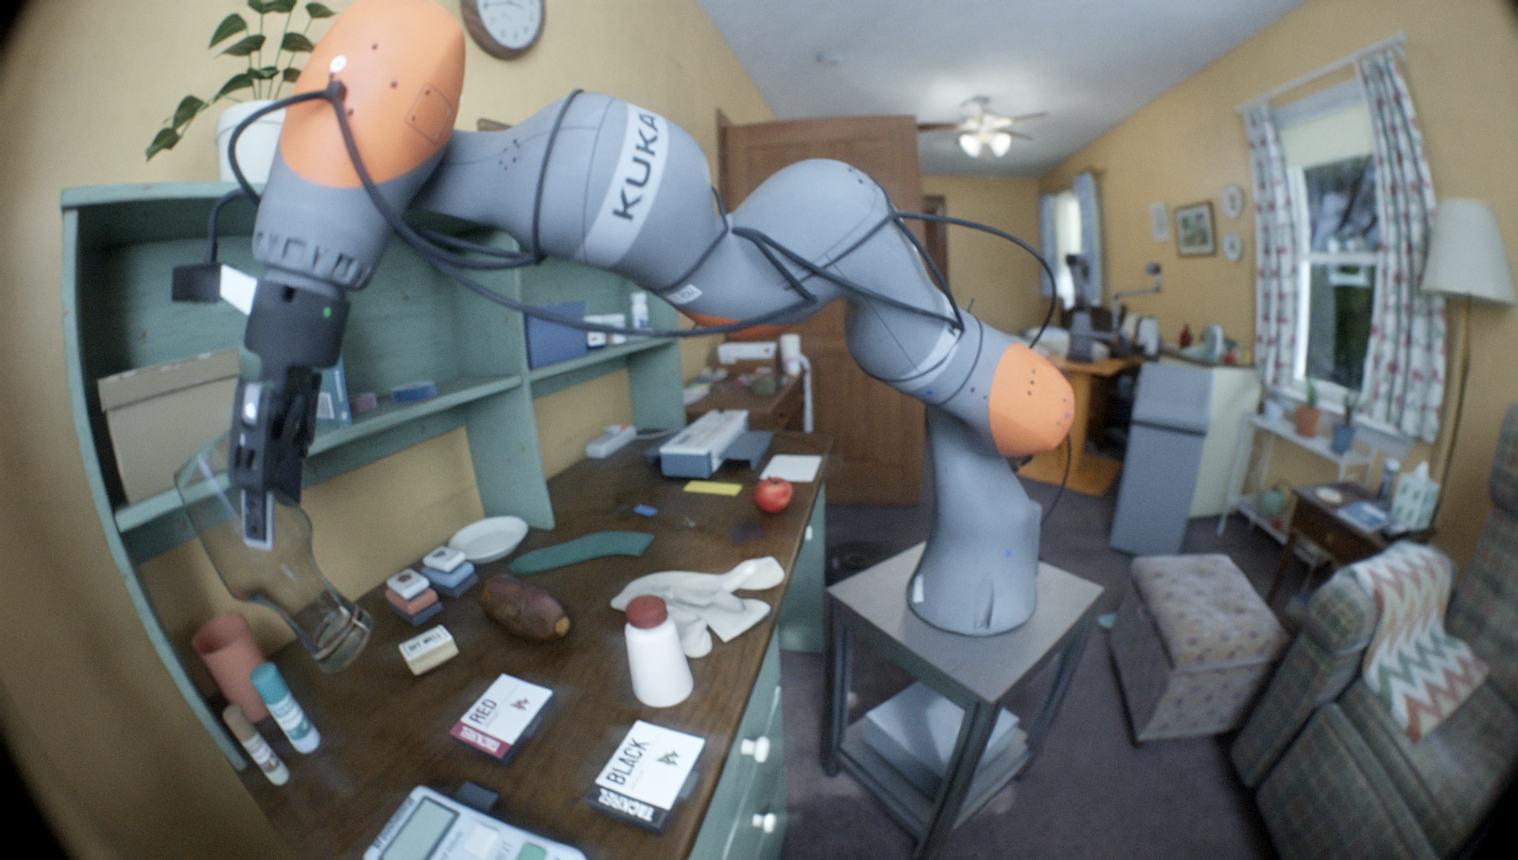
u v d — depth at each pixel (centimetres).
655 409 136.4
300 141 15.9
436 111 22.2
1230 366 162.2
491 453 75.0
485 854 17.8
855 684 126.1
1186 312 236.4
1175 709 70.7
